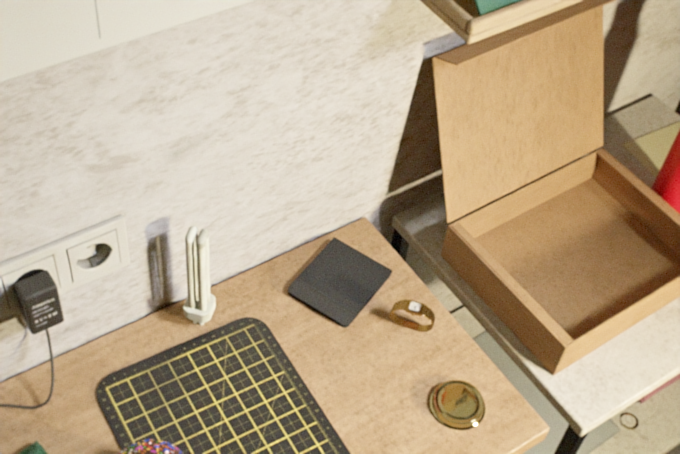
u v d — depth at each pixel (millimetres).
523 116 1270
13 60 807
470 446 1101
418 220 1349
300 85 1064
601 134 1374
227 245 1189
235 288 1221
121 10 836
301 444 1082
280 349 1163
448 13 1010
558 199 1394
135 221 1059
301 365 1153
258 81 1020
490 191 1286
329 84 1091
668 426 1583
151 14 858
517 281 1288
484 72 1202
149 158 1004
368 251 1278
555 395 1179
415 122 1244
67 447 1059
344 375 1149
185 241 1062
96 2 815
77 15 813
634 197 1369
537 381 1198
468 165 1245
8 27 783
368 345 1180
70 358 1134
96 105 913
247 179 1123
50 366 1125
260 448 1075
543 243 1336
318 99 1098
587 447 1545
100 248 1069
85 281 1066
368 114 1173
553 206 1384
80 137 929
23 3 775
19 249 985
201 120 1011
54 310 1021
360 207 1306
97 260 1066
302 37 1013
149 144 990
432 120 1263
